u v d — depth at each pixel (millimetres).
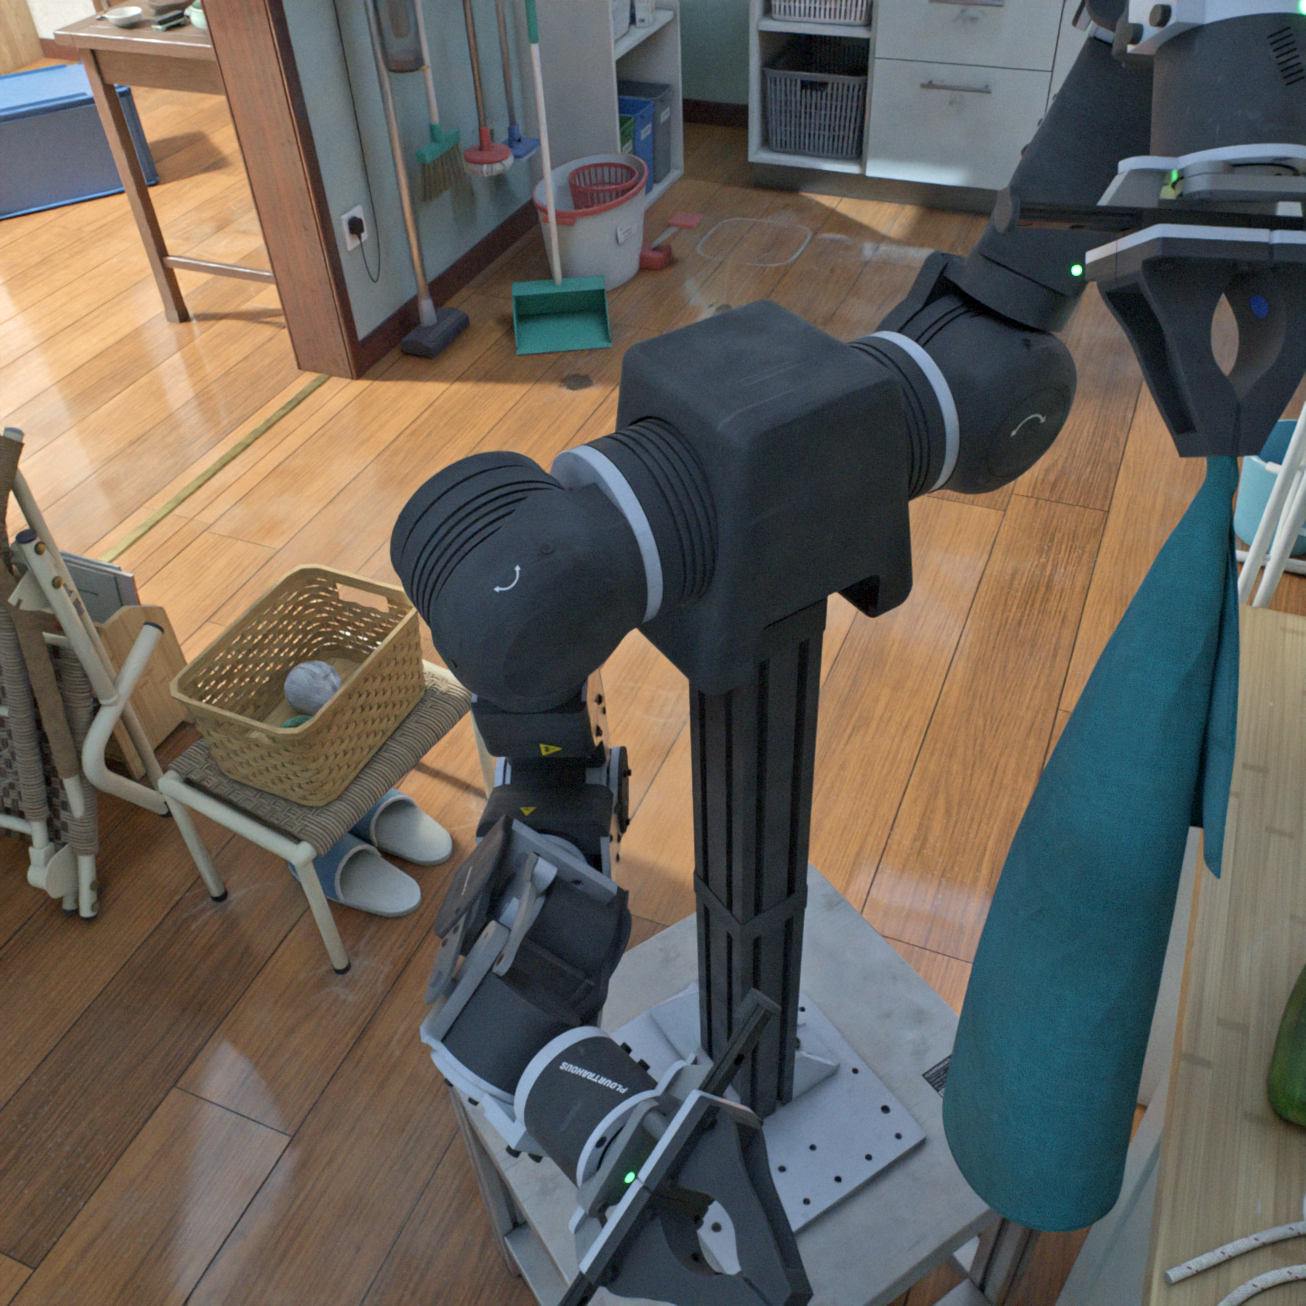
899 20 3413
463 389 3084
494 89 3438
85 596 2119
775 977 970
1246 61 404
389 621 1808
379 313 3184
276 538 2646
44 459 2926
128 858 2004
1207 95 411
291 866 1941
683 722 2179
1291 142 406
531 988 607
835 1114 1121
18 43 5266
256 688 1780
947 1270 1475
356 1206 1563
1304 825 919
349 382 3136
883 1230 1052
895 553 686
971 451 688
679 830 1997
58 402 3126
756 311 663
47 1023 1781
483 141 3263
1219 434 434
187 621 2450
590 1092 529
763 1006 522
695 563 616
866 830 1980
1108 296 440
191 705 1604
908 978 1234
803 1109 1125
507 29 3427
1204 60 411
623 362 645
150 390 3151
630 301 3404
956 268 696
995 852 1936
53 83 4067
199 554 2615
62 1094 1696
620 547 586
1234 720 482
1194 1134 748
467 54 3275
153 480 2837
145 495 2792
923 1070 1160
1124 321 442
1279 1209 713
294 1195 1577
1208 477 451
